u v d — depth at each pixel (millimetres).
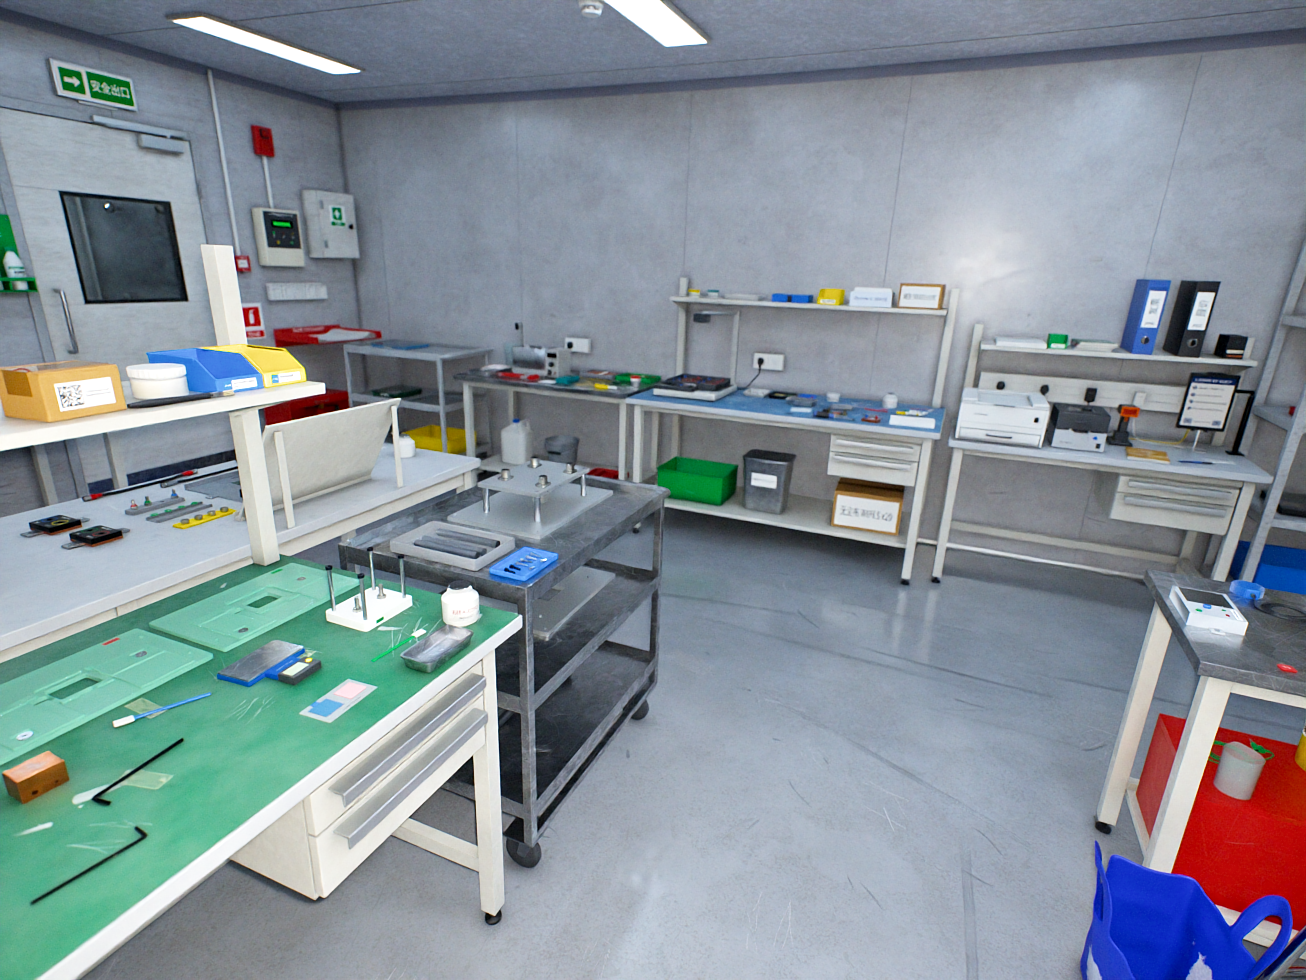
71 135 3524
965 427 3297
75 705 1112
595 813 2004
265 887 1747
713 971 1575
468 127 4512
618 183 4218
